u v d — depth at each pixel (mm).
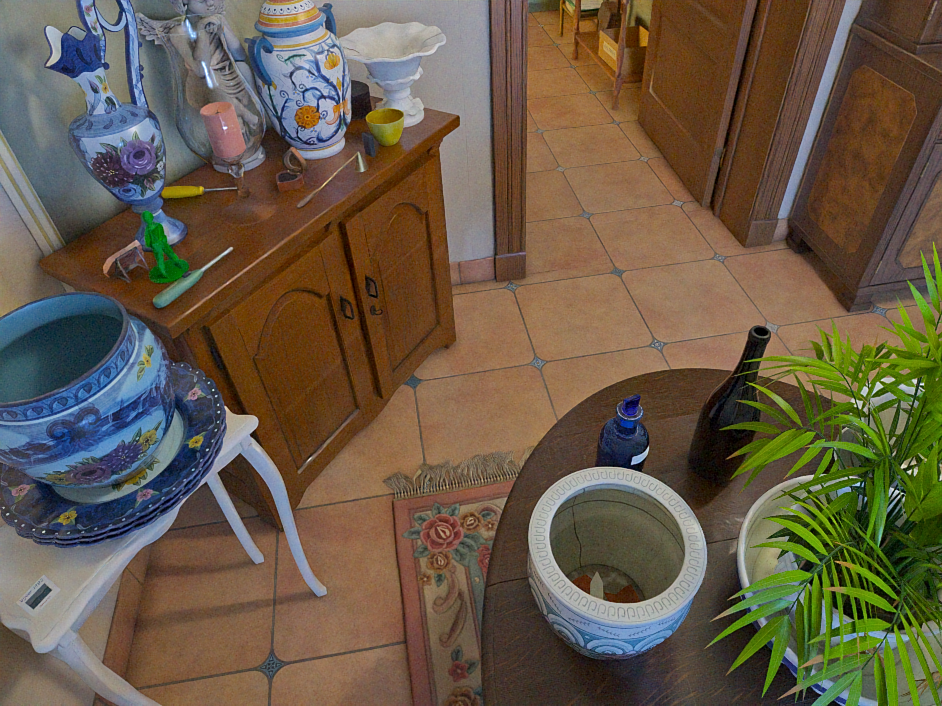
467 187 2332
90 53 1114
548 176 3232
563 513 870
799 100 2290
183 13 1360
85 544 972
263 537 1832
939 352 567
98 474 975
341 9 1853
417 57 1626
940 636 818
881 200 2130
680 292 2534
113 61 1374
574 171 3257
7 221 1302
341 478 1968
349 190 1518
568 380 2221
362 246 1667
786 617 526
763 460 657
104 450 939
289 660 1580
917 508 606
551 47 4556
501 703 814
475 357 2322
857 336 2313
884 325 2348
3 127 1235
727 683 817
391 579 1724
